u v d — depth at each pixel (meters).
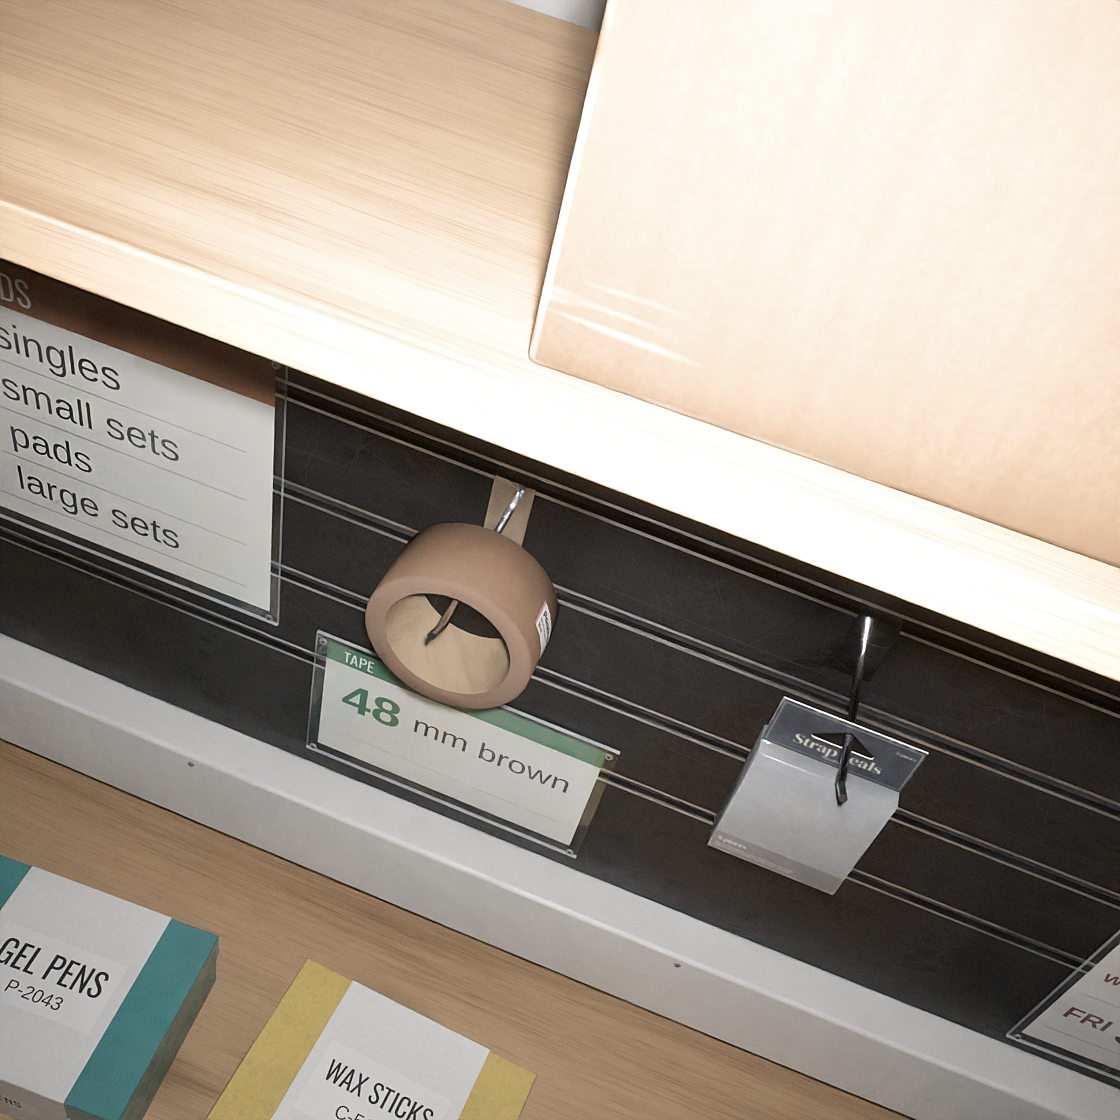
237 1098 0.794
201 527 0.754
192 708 0.896
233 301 0.300
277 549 0.746
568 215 0.269
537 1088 0.918
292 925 0.972
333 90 0.395
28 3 0.393
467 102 0.411
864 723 0.682
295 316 0.297
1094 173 0.231
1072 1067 0.840
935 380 0.271
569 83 0.445
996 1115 0.862
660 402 0.296
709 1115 0.933
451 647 0.674
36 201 0.305
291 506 0.716
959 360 0.266
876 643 0.637
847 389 0.279
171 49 0.391
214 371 0.662
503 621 0.599
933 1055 0.844
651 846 0.826
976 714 0.651
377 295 0.308
